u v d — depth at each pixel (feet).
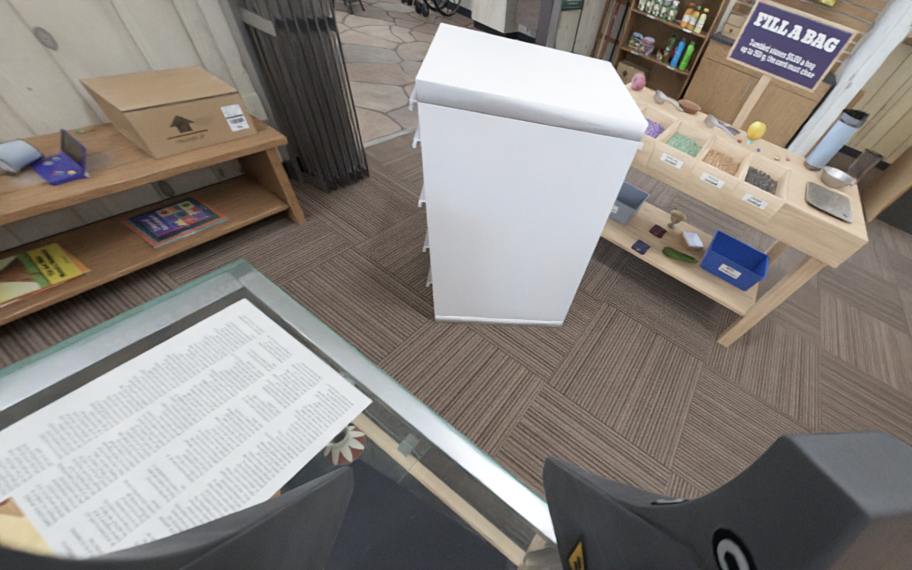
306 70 4.937
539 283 4.493
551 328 5.326
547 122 2.860
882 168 14.339
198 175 5.132
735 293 5.629
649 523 0.219
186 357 1.109
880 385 6.059
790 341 6.302
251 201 5.189
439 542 0.932
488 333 5.021
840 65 10.565
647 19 12.449
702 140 5.146
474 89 2.620
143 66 4.128
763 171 4.956
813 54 4.474
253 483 0.939
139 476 0.898
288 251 5.209
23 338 3.715
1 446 0.879
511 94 2.711
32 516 0.812
